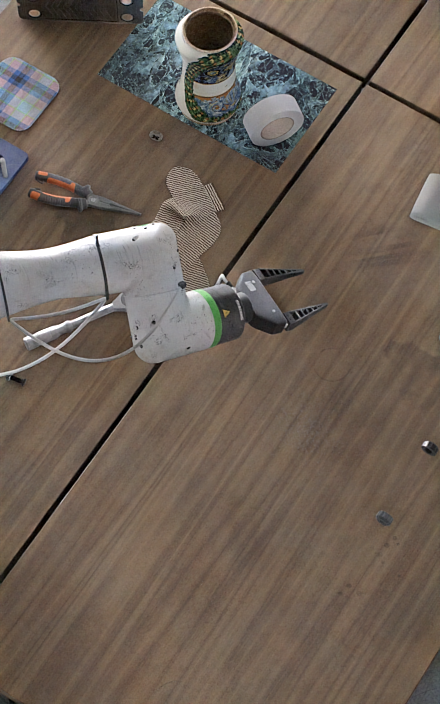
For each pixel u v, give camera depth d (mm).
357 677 3431
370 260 3806
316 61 4015
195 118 3914
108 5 3996
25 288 3072
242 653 3448
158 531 3550
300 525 3557
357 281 3785
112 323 3740
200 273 3787
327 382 3687
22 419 3647
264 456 3618
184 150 3916
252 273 3296
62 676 3427
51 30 4044
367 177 3891
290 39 4042
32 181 3880
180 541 3541
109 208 3839
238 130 3937
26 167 3895
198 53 3725
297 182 3884
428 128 3944
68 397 3669
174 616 3478
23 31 4042
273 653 3449
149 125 3942
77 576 3510
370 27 4054
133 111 3957
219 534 3548
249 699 3411
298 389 3680
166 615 3478
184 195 3864
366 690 3420
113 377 3688
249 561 3525
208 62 3727
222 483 3593
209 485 3591
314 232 3833
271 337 3729
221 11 3757
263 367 3700
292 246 3819
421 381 3690
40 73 3992
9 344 3718
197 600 3491
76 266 3084
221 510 3569
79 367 3697
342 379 3690
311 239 3826
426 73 4003
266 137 3892
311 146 3922
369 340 3728
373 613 3483
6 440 3628
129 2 4077
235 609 3484
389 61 4016
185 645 3454
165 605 3487
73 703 3406
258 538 3545
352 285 3781
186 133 3934
